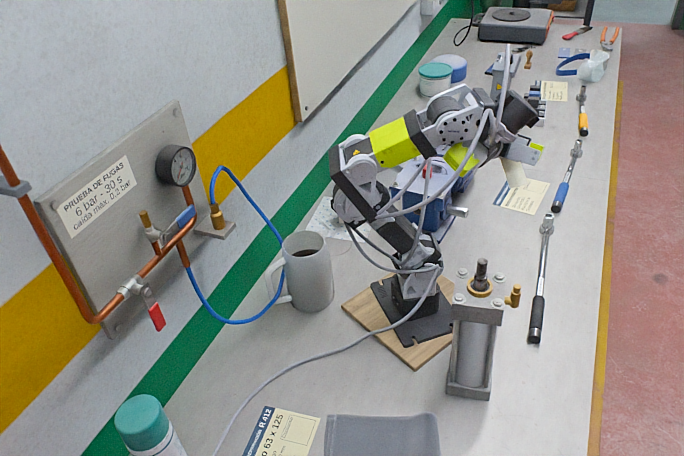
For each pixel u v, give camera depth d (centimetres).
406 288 102.1
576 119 167.3
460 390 94.4
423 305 105.6
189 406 98.4
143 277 80.3
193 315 102.2
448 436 90.2
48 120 65.9
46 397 73.7
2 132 60.8
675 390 192.7
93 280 75.6
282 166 123.7
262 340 109.0
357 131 163.6
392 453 88.0
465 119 81.5
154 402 77.3
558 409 92.4
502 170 148.9
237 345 108.5
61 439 77.6
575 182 142.2
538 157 92.3
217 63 94.4
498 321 81.4
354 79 153.6
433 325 105.9
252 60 104.2
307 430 92.8
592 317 107.2
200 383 102.1
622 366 201.9
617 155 309.6
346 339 107.6
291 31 111.7
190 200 87.3
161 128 82.4
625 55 413.6
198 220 95.6
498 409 93.3
